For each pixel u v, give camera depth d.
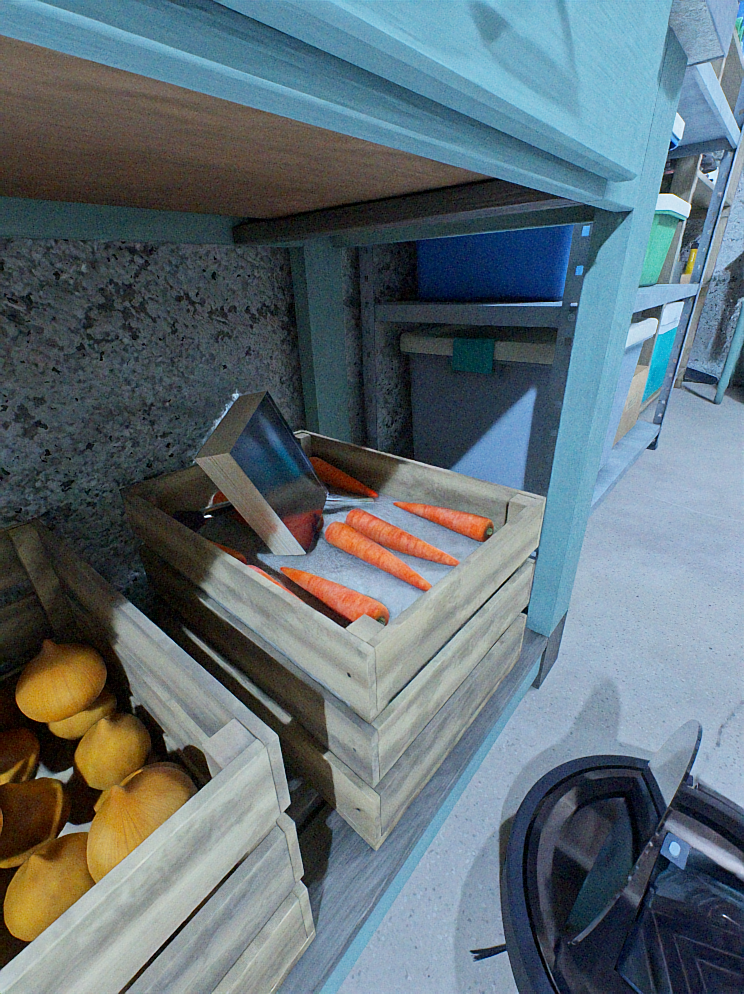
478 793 0.601
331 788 0.462
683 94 0.986
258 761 0.258
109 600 0.395
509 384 0.900
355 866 0.431
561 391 0.734
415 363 1.030
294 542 0.528
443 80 0.166
